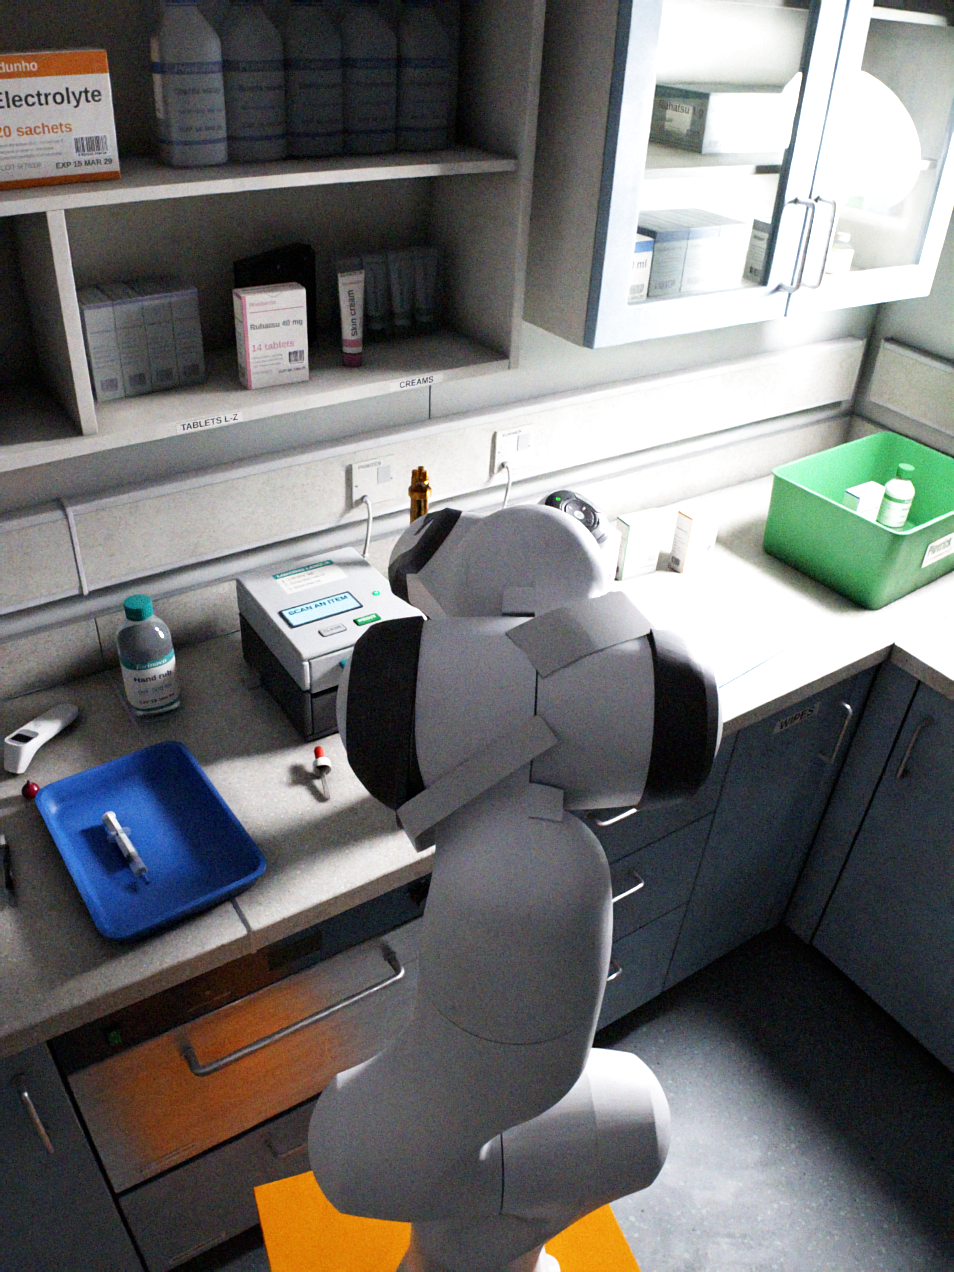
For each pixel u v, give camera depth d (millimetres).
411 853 1230
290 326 1200
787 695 1539
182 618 1547
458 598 611
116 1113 1200
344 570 1483
